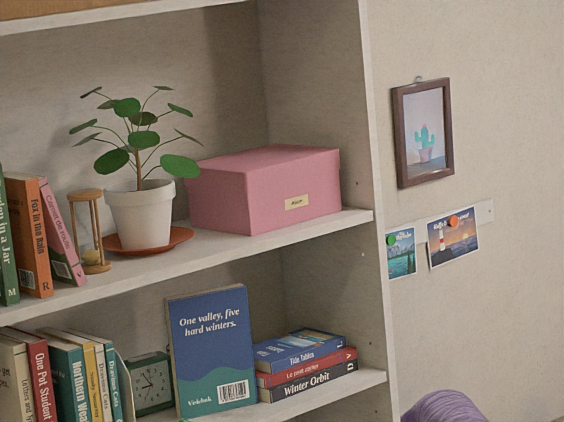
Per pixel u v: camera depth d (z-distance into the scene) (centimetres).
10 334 211.9
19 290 208.7
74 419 210.1
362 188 243.8
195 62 248.8
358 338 252.7
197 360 232.5
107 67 237.2
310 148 244.9
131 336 245.6
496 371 312.1
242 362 235.7
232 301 233.3
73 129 223.2
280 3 250.8
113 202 223.8
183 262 217.9
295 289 264.0
